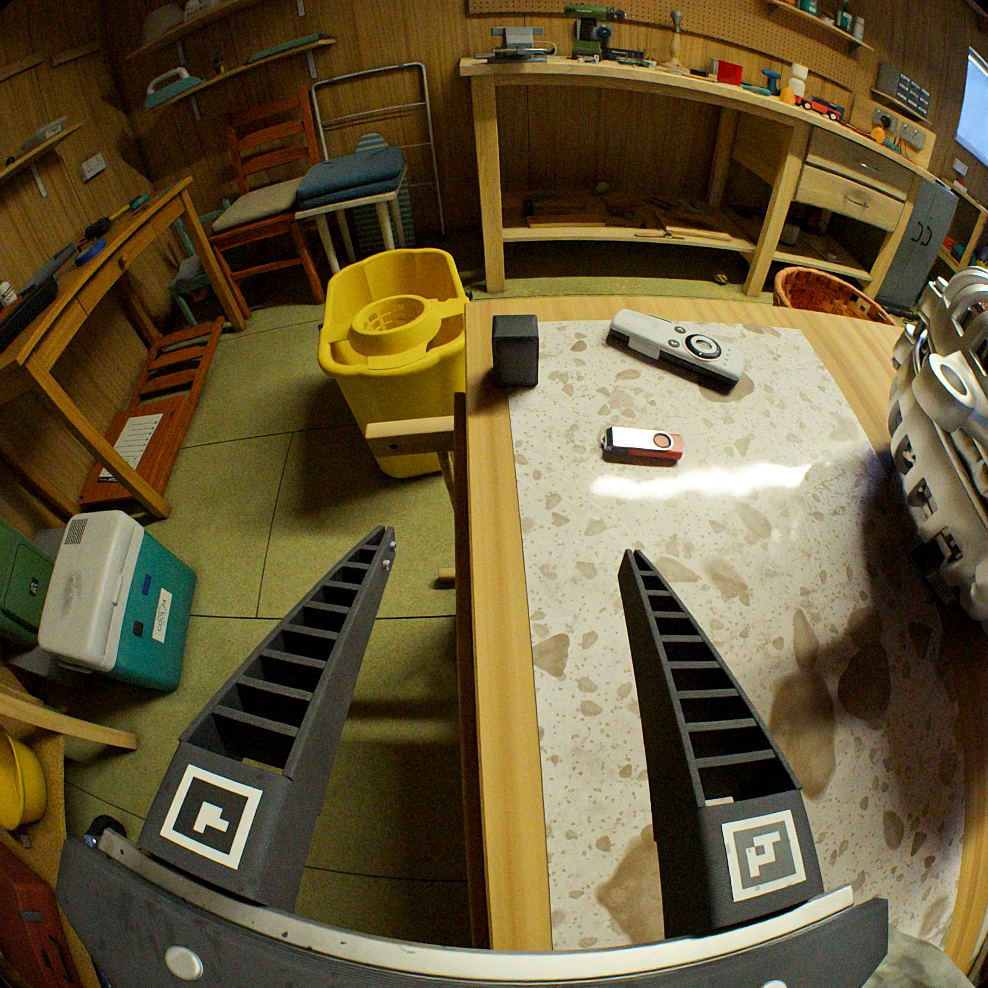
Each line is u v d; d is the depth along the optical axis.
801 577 0.243
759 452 0.296
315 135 1.452
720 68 0.985
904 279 1.497
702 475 0.288
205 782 0.051
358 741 0.851
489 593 0.254
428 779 0.806
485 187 1.269
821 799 0.168
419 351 0.827
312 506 1.173
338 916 0.623
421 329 0.824
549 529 0.273
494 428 0.318
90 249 0.755
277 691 0.070
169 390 1.514
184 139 1.272
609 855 0.172
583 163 1.679
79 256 0.767
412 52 1.175
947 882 0.093
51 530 0.967
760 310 0.393
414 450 0.536
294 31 0.976
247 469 1.257
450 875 0.689
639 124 1.481
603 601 0.247
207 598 1.036
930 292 0.183
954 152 0.972
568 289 1.646
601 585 0.252
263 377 1.481
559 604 0.248
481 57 1.069
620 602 0.246
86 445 0.845
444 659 0.946
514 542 0.271
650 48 1.134
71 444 1.190
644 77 0.871
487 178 1.240
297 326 1.634
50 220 0.845
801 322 0.384
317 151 1.445
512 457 0.304
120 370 1.464
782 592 0.239
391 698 0.902
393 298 0.893
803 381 0.335
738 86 0.913
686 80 0.856
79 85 0.618
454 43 1.155
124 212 1.023
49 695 0.844
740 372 0.319
